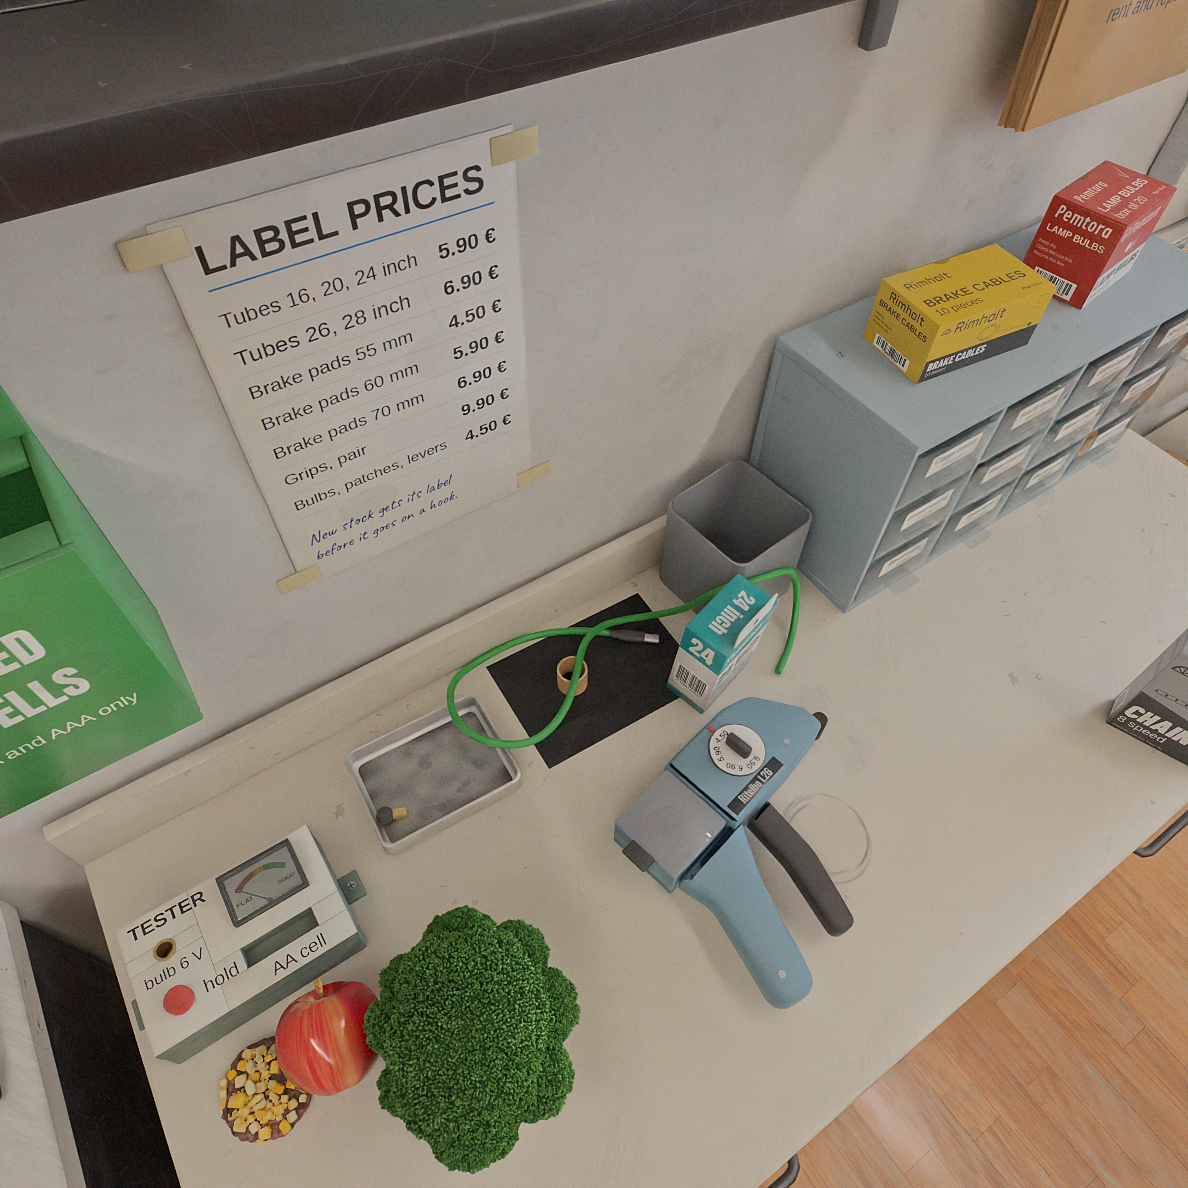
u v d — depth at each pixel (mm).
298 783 736
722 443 850
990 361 739
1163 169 953
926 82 656
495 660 817
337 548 637
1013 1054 1418
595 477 766
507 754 734
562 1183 566
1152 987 1486
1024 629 850
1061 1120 1362
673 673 771
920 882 693
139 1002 588
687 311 681
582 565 814
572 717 780
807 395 756
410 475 627
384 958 650
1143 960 1513
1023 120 666
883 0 558
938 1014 633
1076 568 900
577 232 563
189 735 691
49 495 411
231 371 487
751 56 545
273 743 721
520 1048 506
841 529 800
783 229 679
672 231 612
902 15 595
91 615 423
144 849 698
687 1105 595
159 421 486
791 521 815
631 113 524
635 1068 608
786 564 811
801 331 760
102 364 445
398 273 505
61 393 443
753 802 687
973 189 793
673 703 791
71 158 208
